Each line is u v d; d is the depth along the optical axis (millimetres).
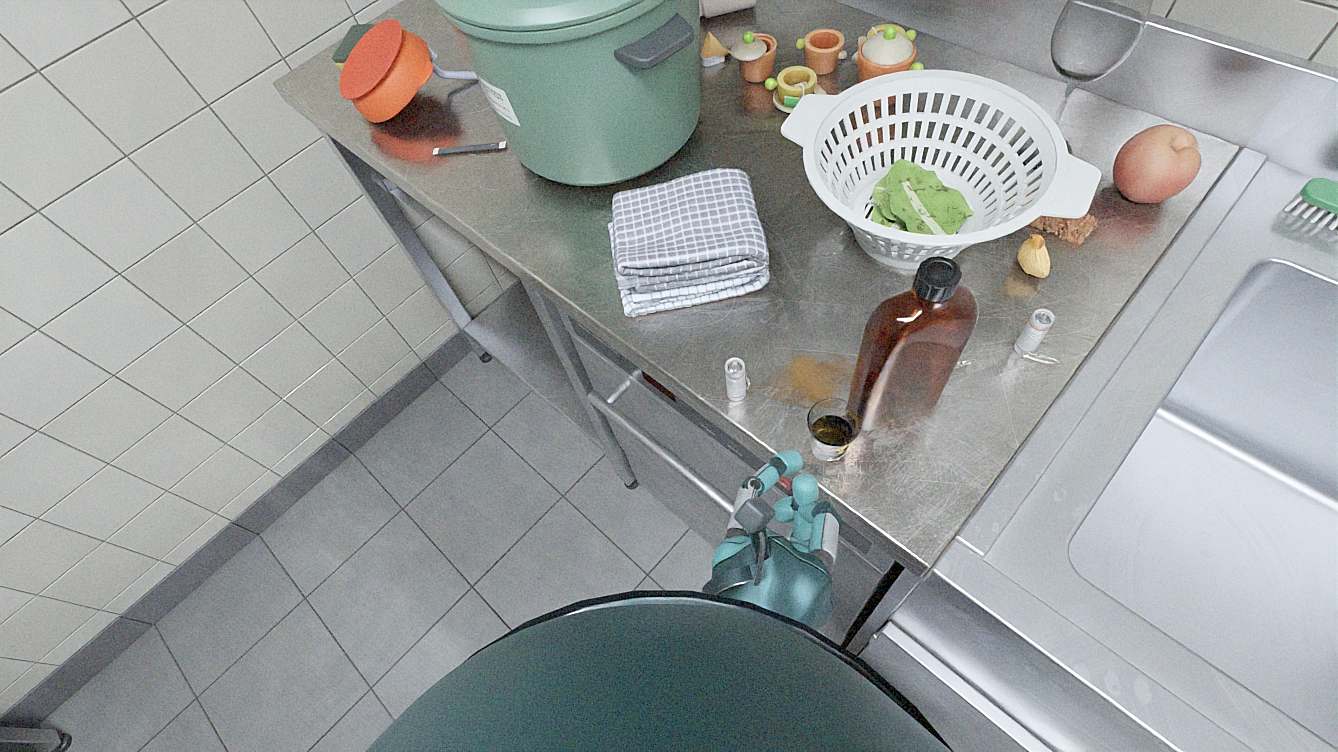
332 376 1598
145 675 1548
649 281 727
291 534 1685
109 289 1141
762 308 754
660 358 737
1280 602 813
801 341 725
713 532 1361
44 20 902
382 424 1804
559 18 647
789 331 734
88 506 1328
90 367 1188
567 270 819
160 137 1074
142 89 1022
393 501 1697
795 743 84
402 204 1477
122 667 1565
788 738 85
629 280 730
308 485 1727
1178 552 855
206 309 1285
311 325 1477
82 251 1082
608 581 1525
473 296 1800
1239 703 518
